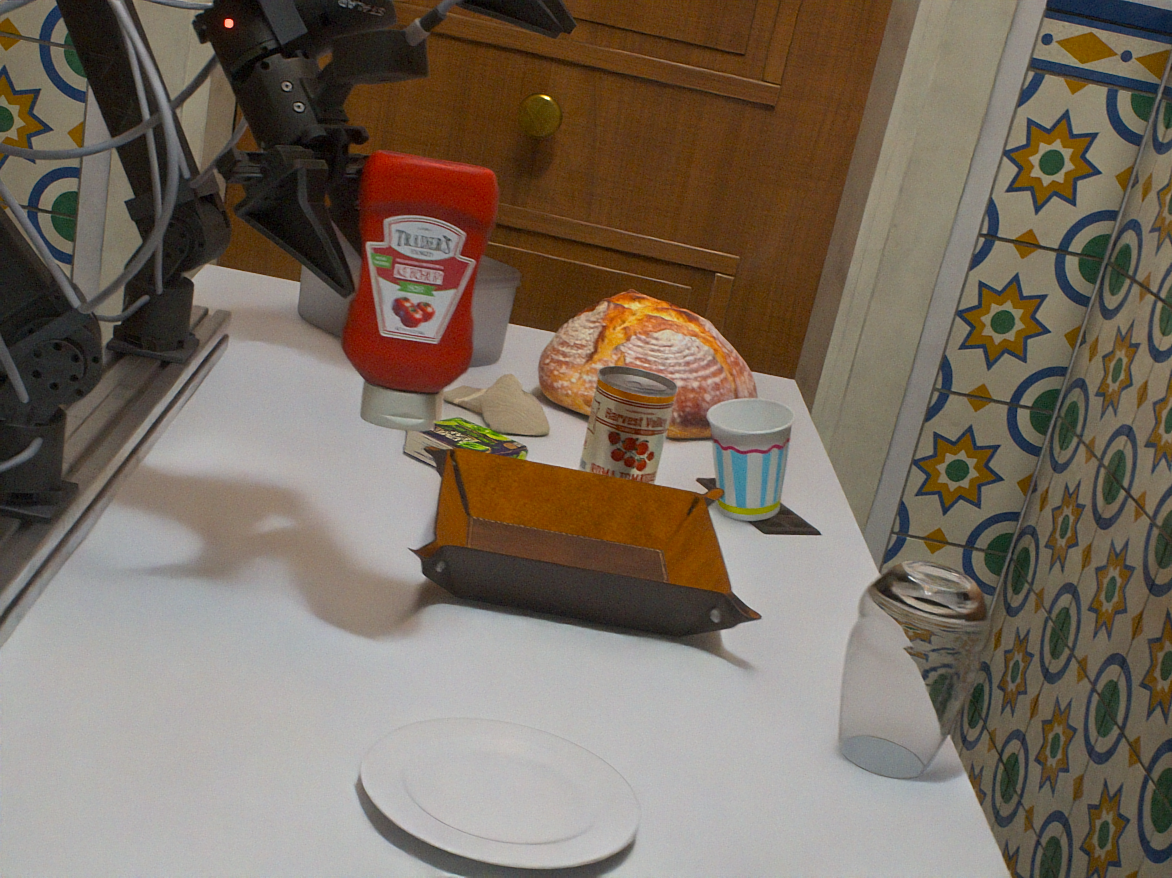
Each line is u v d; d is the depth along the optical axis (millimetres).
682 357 1717
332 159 1054
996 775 2131
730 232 2283
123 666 1054
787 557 1477
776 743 1136
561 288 2335
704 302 2322
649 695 1165
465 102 2263
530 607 1254
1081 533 1996
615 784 1008
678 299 2320
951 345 2129
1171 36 1980
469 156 2288
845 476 2192
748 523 1540
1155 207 1955
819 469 1741
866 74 2187
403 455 1525
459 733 1029
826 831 1037
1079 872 1812
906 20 2035
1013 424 2167
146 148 1448
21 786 907
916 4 1994
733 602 1222
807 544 1519
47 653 1050
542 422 1654
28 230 1047
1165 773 1647
